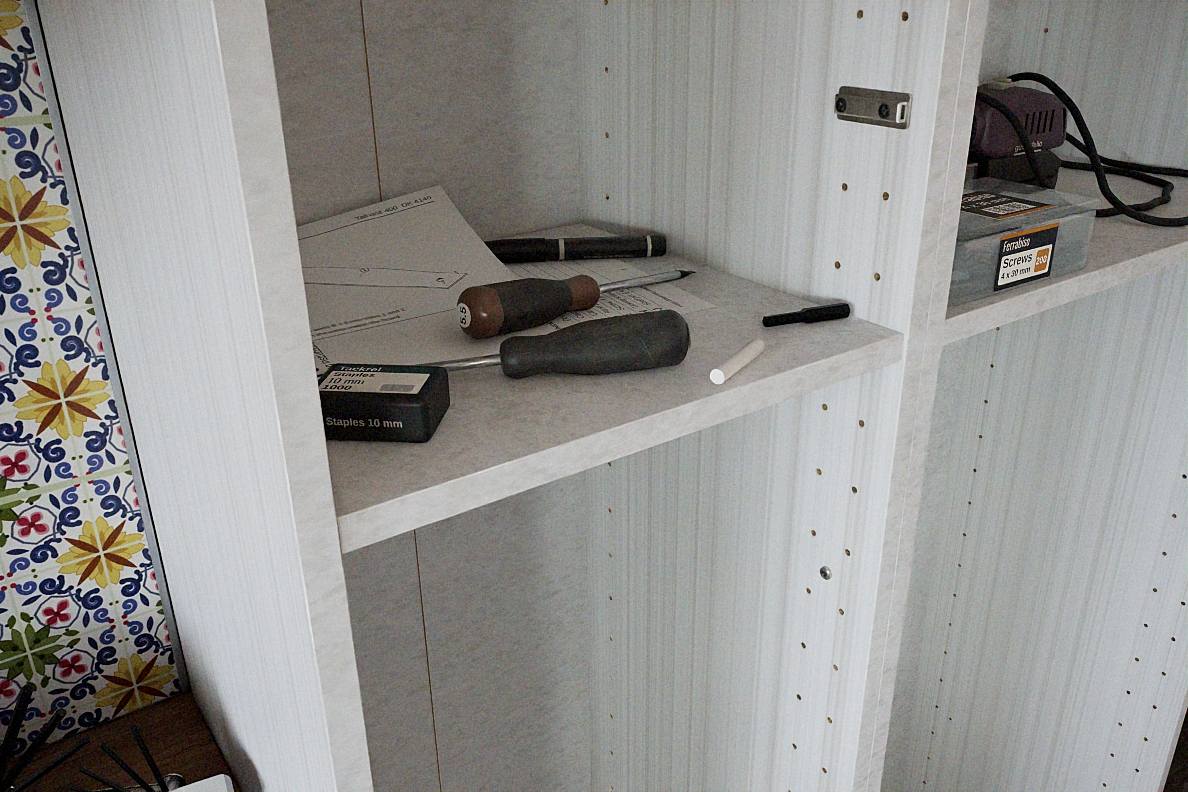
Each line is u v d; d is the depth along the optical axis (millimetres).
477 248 721
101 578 739
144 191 478
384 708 915
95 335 681
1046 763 1343
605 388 534
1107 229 821
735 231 706
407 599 889
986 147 878
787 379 555
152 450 662
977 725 1427
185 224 426
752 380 542
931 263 593
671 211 759
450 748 981
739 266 712
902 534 675
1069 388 1180
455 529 895
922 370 625
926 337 615
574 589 1010
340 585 423
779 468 730
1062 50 1088
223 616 594
